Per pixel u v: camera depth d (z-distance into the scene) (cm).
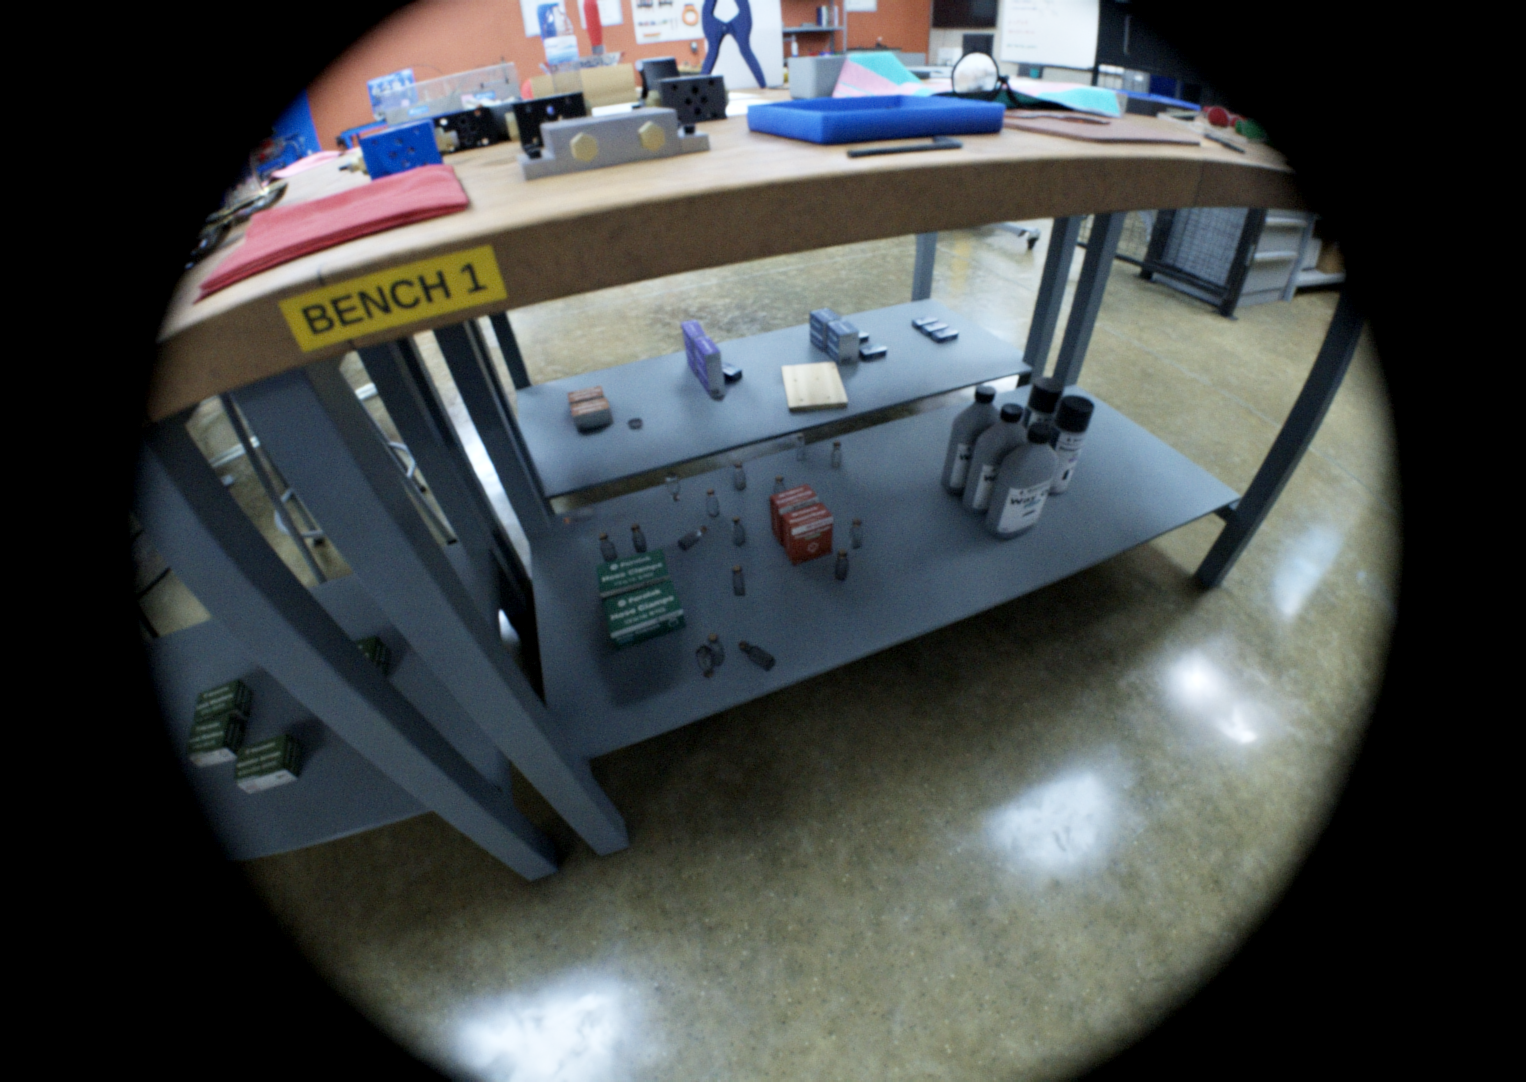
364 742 50.0
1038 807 87.0
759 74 101.6
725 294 262.3
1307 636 105.0
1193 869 76.5
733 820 89.2
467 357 85.5
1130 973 67.3
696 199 28.7
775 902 79.7
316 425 31.4
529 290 28.5
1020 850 82.4
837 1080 62.2
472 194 34.2
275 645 39.6
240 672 88.9
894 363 156.8
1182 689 99.9
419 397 89.4
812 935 76.0
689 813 90.4
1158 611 113.8
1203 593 116.3
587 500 152.9
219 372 24.4
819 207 31.3
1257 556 122.9
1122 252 292.3
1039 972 69.6
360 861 84.5
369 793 73.0
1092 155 35.1
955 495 113.4
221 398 95.4
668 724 79.9
